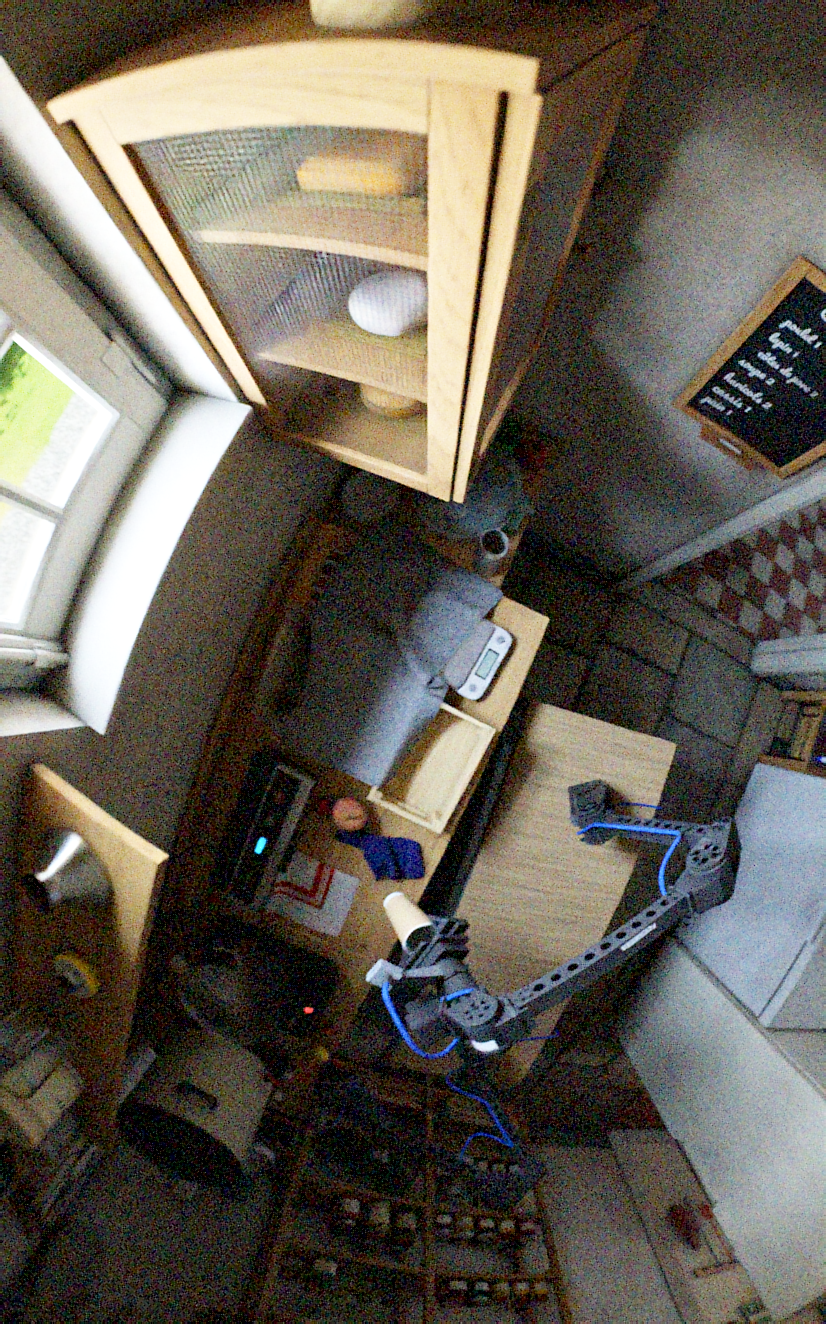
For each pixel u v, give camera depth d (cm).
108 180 15.6
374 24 6.6
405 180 21.0
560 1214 110.4
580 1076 179.8
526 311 41.3
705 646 187.2
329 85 9.6
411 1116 155.0
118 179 15.6
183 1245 57.0
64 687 49.6
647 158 27.5
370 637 90.5
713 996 127.7
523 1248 89.3
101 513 48.2
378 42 6.8
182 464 50.5
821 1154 45.6
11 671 41.6
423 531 103.7
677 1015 138.6
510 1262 81.3
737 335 46.3
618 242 42.7
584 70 9.3
